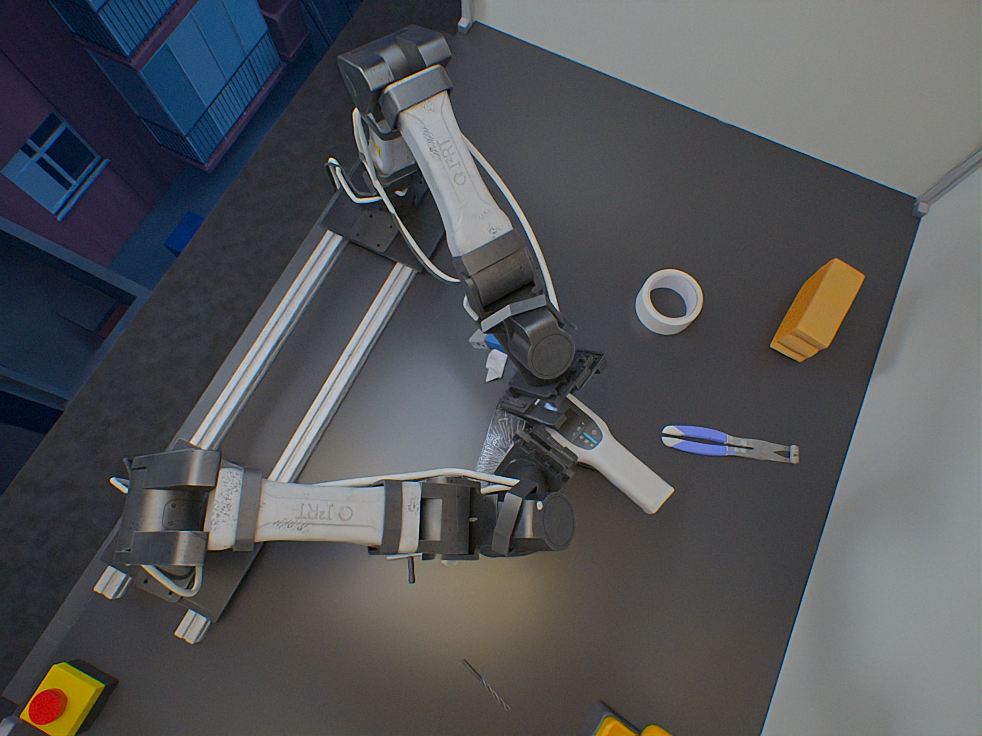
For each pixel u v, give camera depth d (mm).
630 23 1058
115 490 1723
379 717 843
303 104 2125
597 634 881
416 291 1034
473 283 655
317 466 942
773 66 1009
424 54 590
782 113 1080
